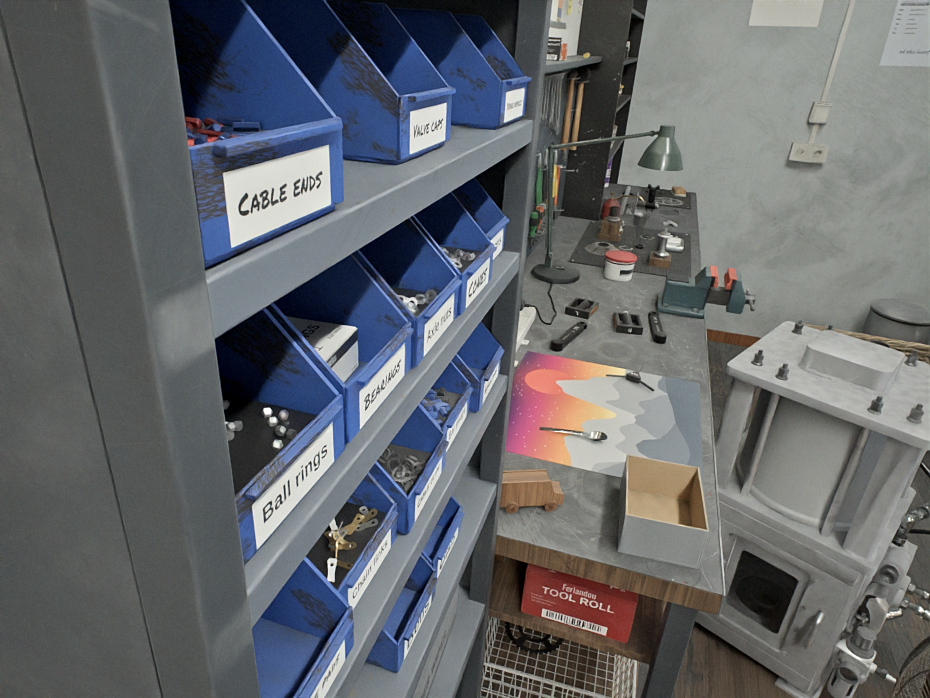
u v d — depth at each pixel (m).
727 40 3.117
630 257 2.098
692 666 1.777
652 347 1.659
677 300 1.881
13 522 0.267
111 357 0.209
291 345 0.362
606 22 2.461
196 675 0.274
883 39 2.936
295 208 0.274
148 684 0.289
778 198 3.333
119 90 0.172
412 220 0.551
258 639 0.460
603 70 2.532
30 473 0.249
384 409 0.437
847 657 1.594
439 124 0.480
